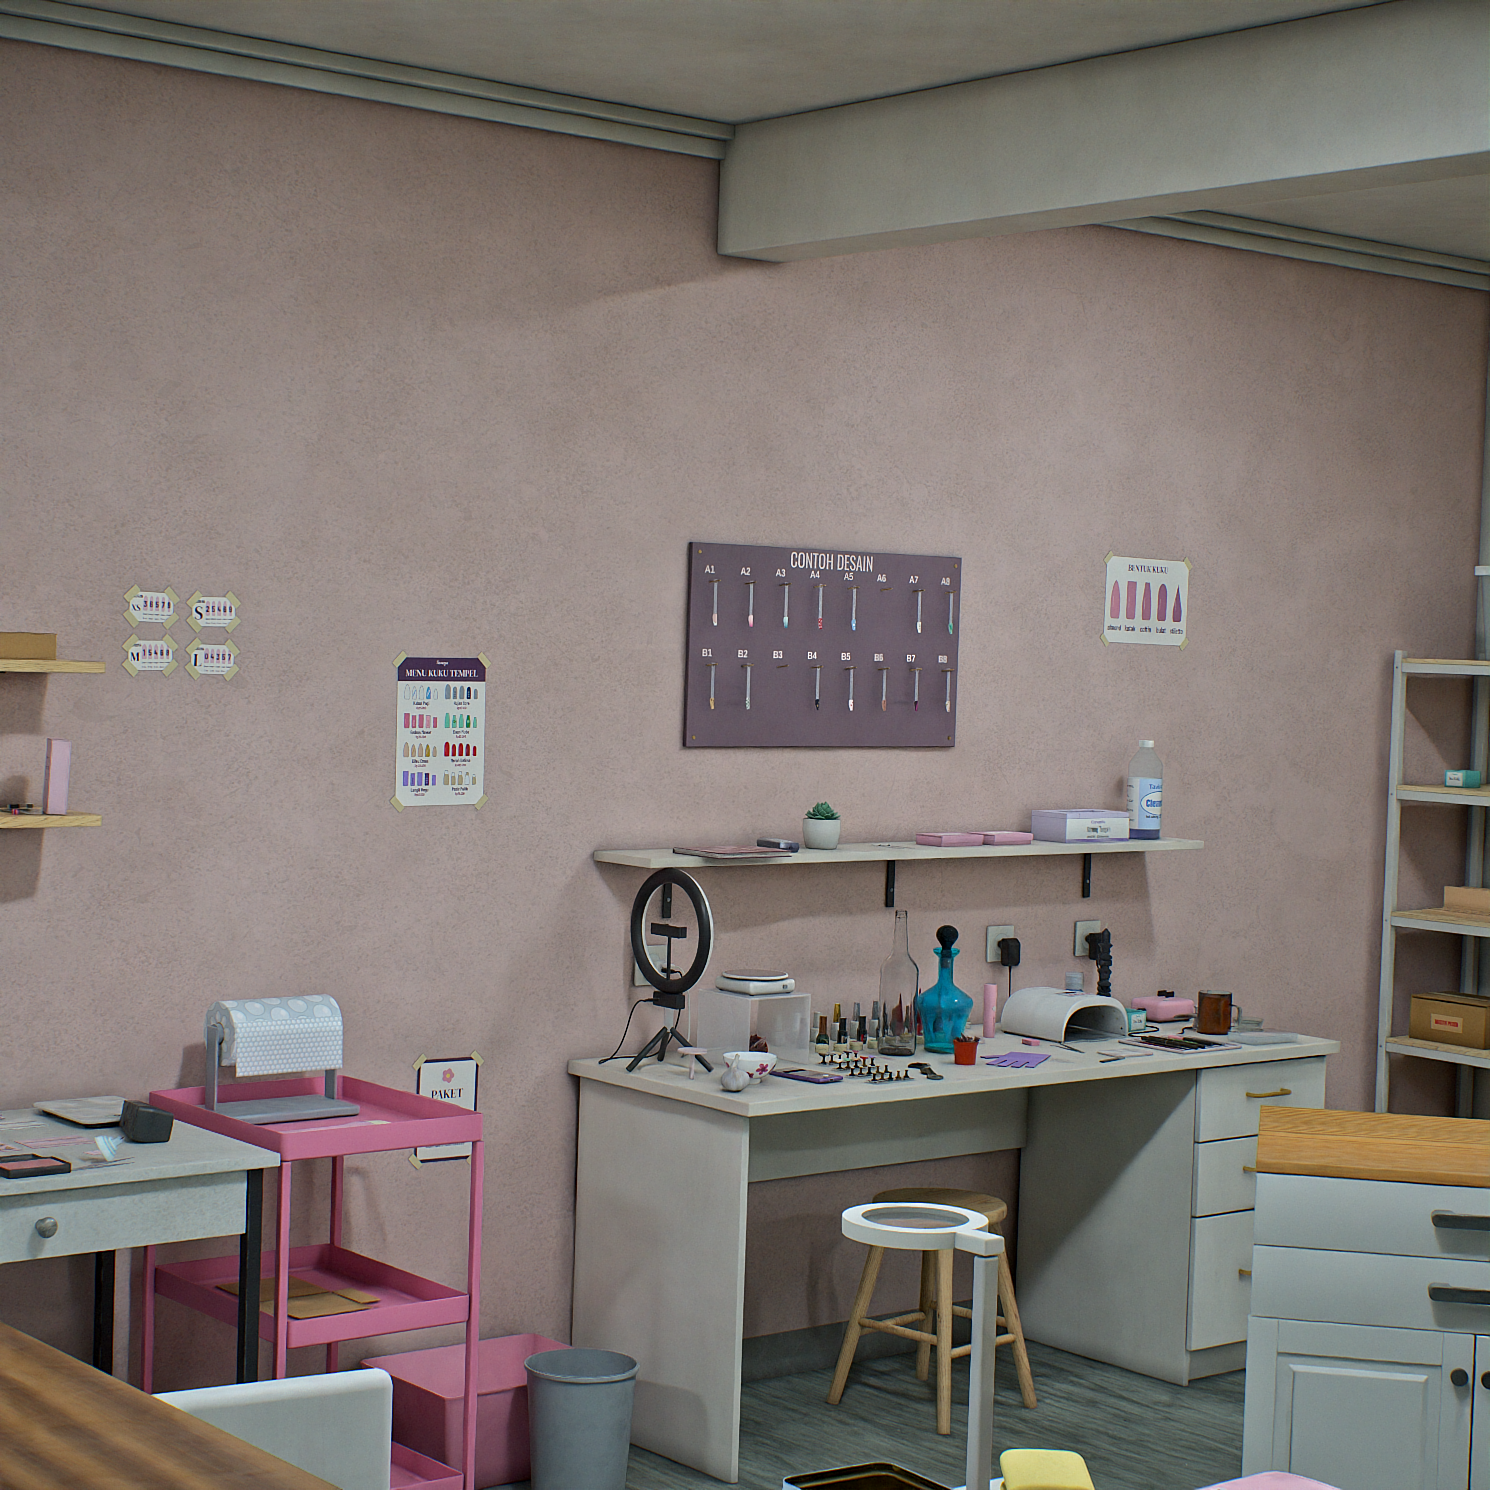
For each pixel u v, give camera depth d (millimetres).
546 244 5732
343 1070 5529
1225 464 7086
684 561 6003
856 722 6321
